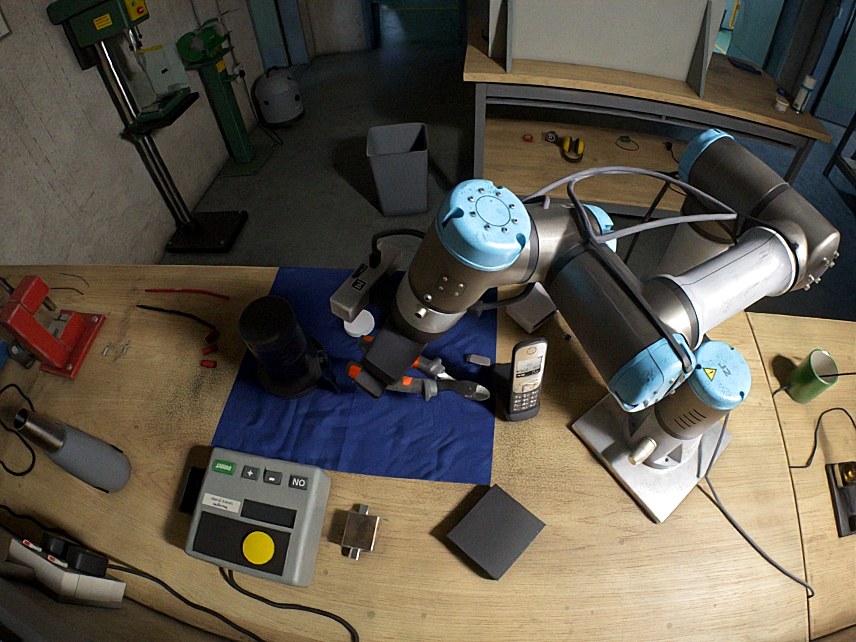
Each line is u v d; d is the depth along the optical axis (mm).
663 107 1501
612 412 623
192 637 407
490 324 754
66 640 177
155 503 572
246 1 2605
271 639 455
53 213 1418
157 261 2219
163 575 501
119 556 512
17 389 705
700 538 499
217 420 664
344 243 2197
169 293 848
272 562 459
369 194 2439
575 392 665
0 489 559
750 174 301
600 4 1318
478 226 258
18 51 1016
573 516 547
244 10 2619
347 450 627
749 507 513
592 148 2242
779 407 654
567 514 549
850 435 590
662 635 424
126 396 694
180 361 739
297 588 502
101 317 801
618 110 1612
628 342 250
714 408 424
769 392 626
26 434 412
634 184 2030
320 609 484
